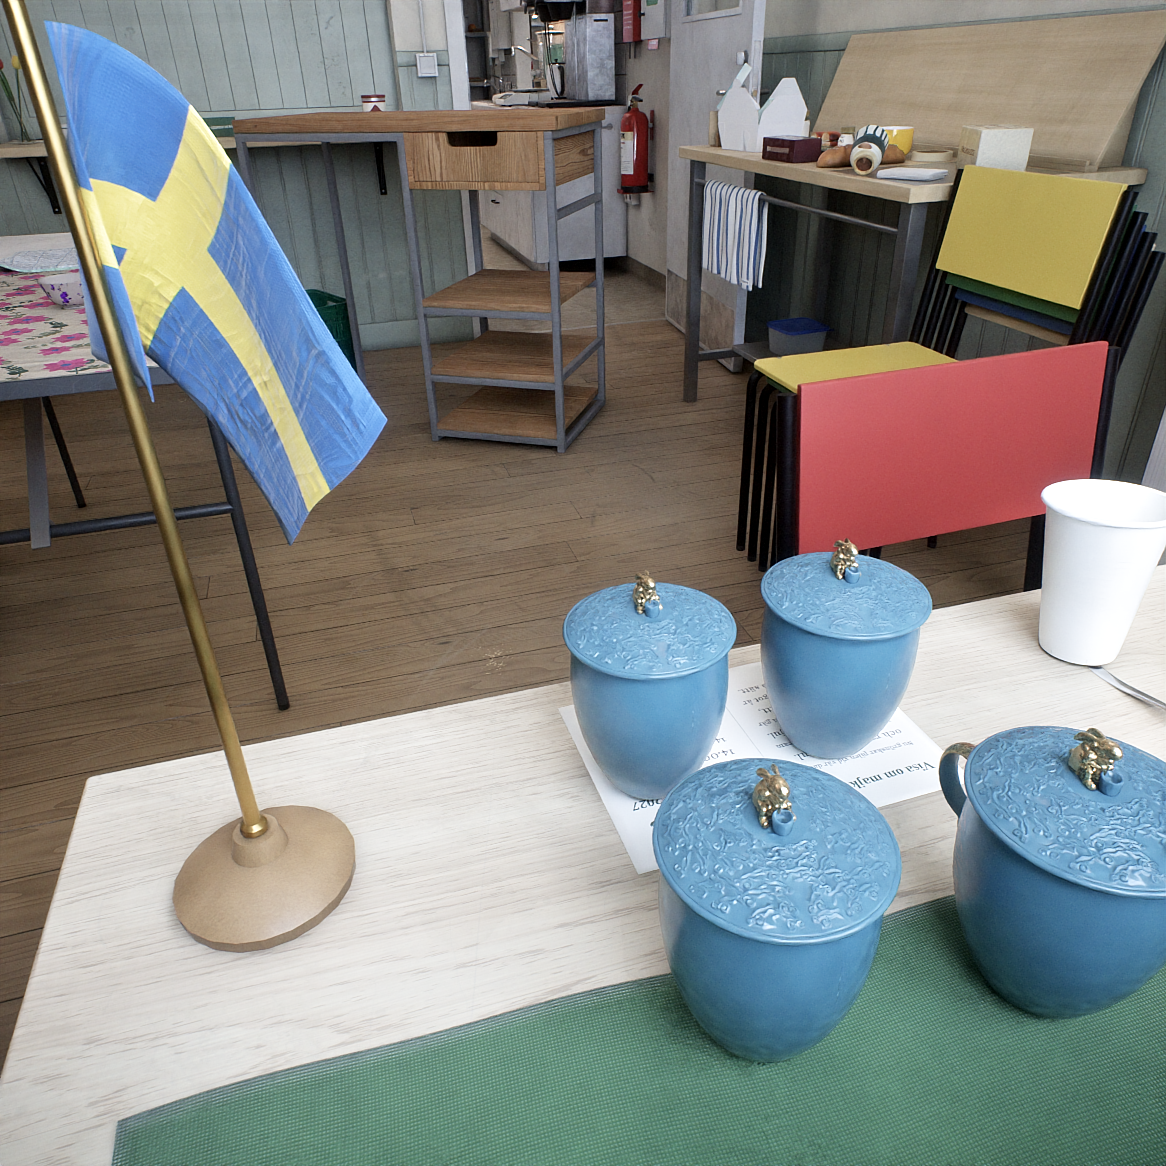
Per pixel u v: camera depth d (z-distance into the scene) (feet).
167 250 1.174
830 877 1.044
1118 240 4.898
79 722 5.781
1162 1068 1.218
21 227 11.461
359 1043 1.283
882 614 1.553
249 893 1.444
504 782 1.741
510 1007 1.324
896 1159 1.126
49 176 11.276
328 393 1.117
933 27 8.401
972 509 3.497
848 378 3.144
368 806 1.695
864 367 5.934
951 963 1.361
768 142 8.009
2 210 11.324
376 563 7.537
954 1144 1.140
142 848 1.621
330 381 1.107
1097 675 1.984
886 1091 1.199
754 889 1.034
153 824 1.672
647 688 1.471
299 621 6.770
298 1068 1.248
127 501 8.798
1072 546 1.894
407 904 1.493
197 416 10.958
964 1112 1.174
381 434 10.235
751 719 1.882
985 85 7.611
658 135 15.192
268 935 1.414
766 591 1.655
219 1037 1.298
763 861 1.059
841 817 1.123
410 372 12.323
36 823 5.006
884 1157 1.129
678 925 1.106
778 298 12.082
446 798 1.707
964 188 5.954
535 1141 1.155
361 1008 1.331
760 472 6.546
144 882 1.552
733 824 1.109
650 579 1.517
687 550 7.577
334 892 1.482
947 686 1.966
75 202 1.002
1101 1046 1.246
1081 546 1.877
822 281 10.630
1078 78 6.741
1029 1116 1.168
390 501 8.623
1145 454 6.937
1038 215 5.376
